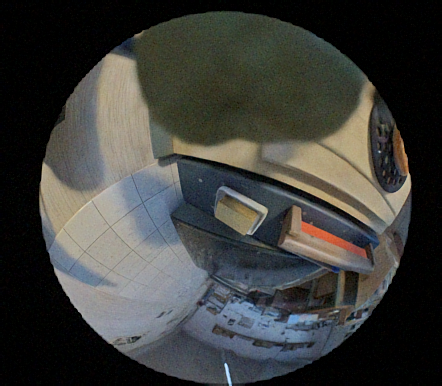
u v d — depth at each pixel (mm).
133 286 281
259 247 290
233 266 447
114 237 210
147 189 301
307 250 128
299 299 1511
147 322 350
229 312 3059
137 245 307
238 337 1852
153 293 428
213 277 1431
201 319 2691
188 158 327
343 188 104
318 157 114
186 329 2064
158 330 532
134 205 270
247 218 225
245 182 232
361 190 78
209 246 384
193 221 360
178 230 401
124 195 228
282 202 206
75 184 72
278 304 1548
